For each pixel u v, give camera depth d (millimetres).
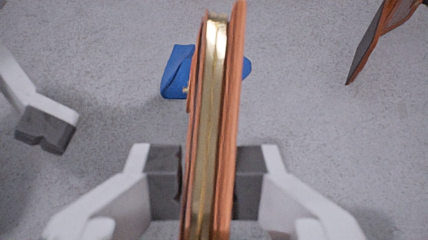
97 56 557
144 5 603
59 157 479
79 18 598
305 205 73
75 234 64
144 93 519
